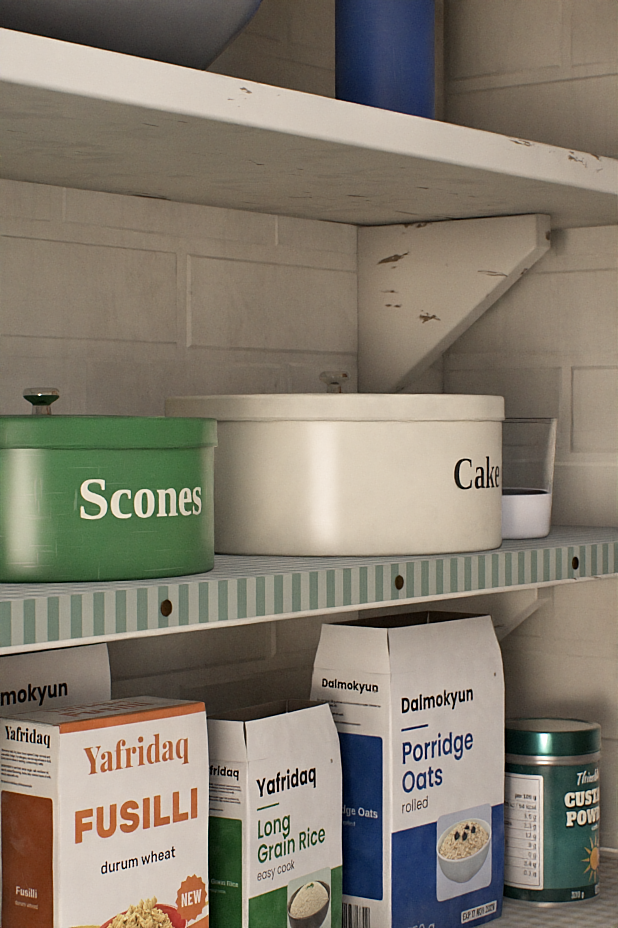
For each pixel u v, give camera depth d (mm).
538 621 1698
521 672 1708
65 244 1379
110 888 1136
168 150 1192
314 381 1602
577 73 1668
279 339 1566
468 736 1412
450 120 1741
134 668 1437
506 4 1706
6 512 1058
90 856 1125
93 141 1154
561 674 1685
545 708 1694
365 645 1356
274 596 1116
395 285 1624
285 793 1265
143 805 1156
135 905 1151
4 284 1334
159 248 1457
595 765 1499
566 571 1369
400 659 1353
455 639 1405
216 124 1090
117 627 1015
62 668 1264
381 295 1632
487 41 1718
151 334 1449
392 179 1335
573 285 1671
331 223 1619
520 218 1552
